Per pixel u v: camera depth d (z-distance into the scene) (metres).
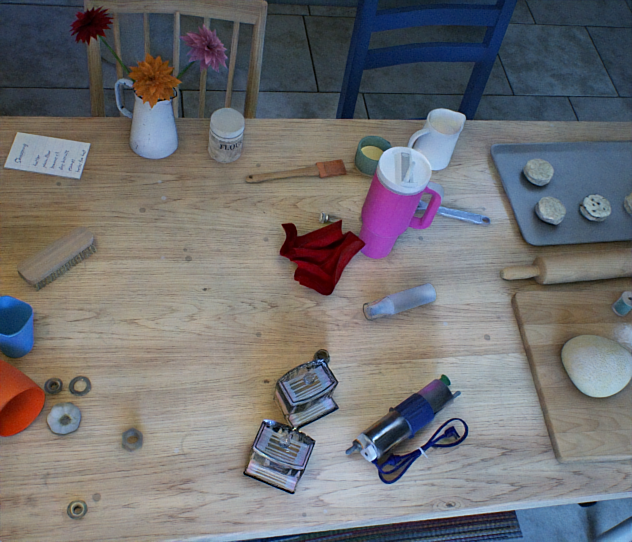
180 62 2.781
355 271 1.463
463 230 1.562
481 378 1.380
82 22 1.310
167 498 1.174
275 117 2.709
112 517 1.146
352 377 1.339
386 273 1.472
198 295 1.378
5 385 1.134
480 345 1.418
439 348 1.400
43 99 2.579
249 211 1.500
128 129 1.564
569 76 3.099
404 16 1.860
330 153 1.618
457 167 1.656
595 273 1.505
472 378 1.377
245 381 1.302
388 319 1.416
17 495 1.141
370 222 1.394
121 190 1.477
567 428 1.328
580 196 1.667
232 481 1.205
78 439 1.201
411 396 1.288
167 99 1.316
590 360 1.351
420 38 3.077
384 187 1.310
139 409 1.244
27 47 2.697
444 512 1.237
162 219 1.456
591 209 1.615
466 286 1.486
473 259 1.526
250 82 1.868
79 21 1.319
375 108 2.815
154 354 1.301
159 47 2.806
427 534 1.977
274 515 1.187
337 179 1.582
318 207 1.533
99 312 1.328
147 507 1.162
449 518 2.009
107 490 1.166
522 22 3.245
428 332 1.415
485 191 1.631
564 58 3.157
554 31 3.246
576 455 1.303
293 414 1.274
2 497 1.136
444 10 1.886
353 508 1.213
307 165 1.589
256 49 1.799
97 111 1.877
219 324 1.353
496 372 1.392
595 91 3.074
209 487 1.194
